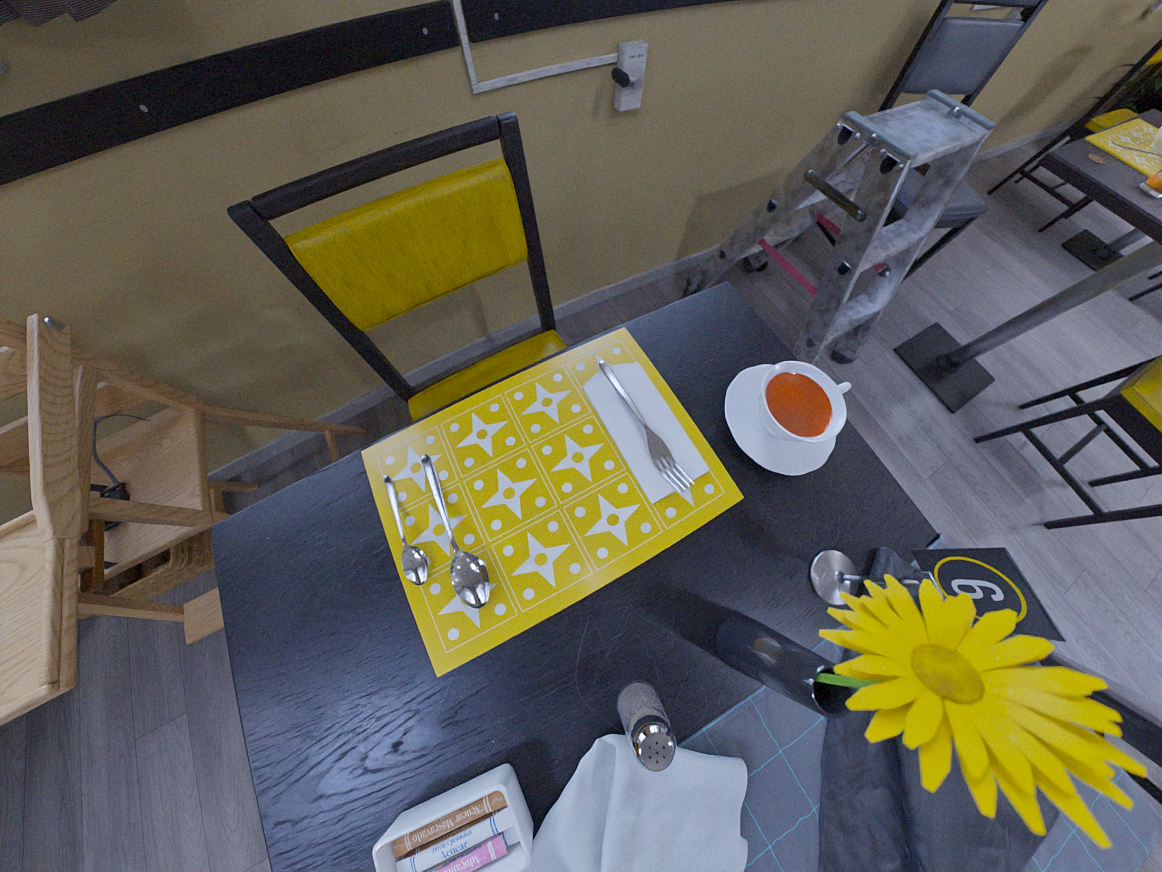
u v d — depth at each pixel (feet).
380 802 0.802
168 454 1.805
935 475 3.726
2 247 1.373
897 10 2.642
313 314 2.607
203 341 2.279
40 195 1.320
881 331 4.509
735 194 3.915
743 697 0.909
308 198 1.226
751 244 3.295
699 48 2.254
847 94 3.269
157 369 2.246
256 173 1.693
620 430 1.176
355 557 1.033
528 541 1.050
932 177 2.509
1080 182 2.073
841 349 4.106
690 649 0.957
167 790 2.529
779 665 0.674
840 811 0.792
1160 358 2.742
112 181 1.413
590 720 0.888
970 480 3.708
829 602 0.991
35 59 1.056
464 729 0.873
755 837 0.784
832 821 0.787
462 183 1.466
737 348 1.342
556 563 1.028
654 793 0.778
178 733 2.687
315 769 0.823
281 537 1.048
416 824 0.705
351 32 1.416
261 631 0.944
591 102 2.273
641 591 1.017
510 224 1.750
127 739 2.649
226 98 1.384
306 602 0.979
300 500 1.095
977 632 0.330
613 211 3.305
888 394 4.123
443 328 3.564
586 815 0.772
